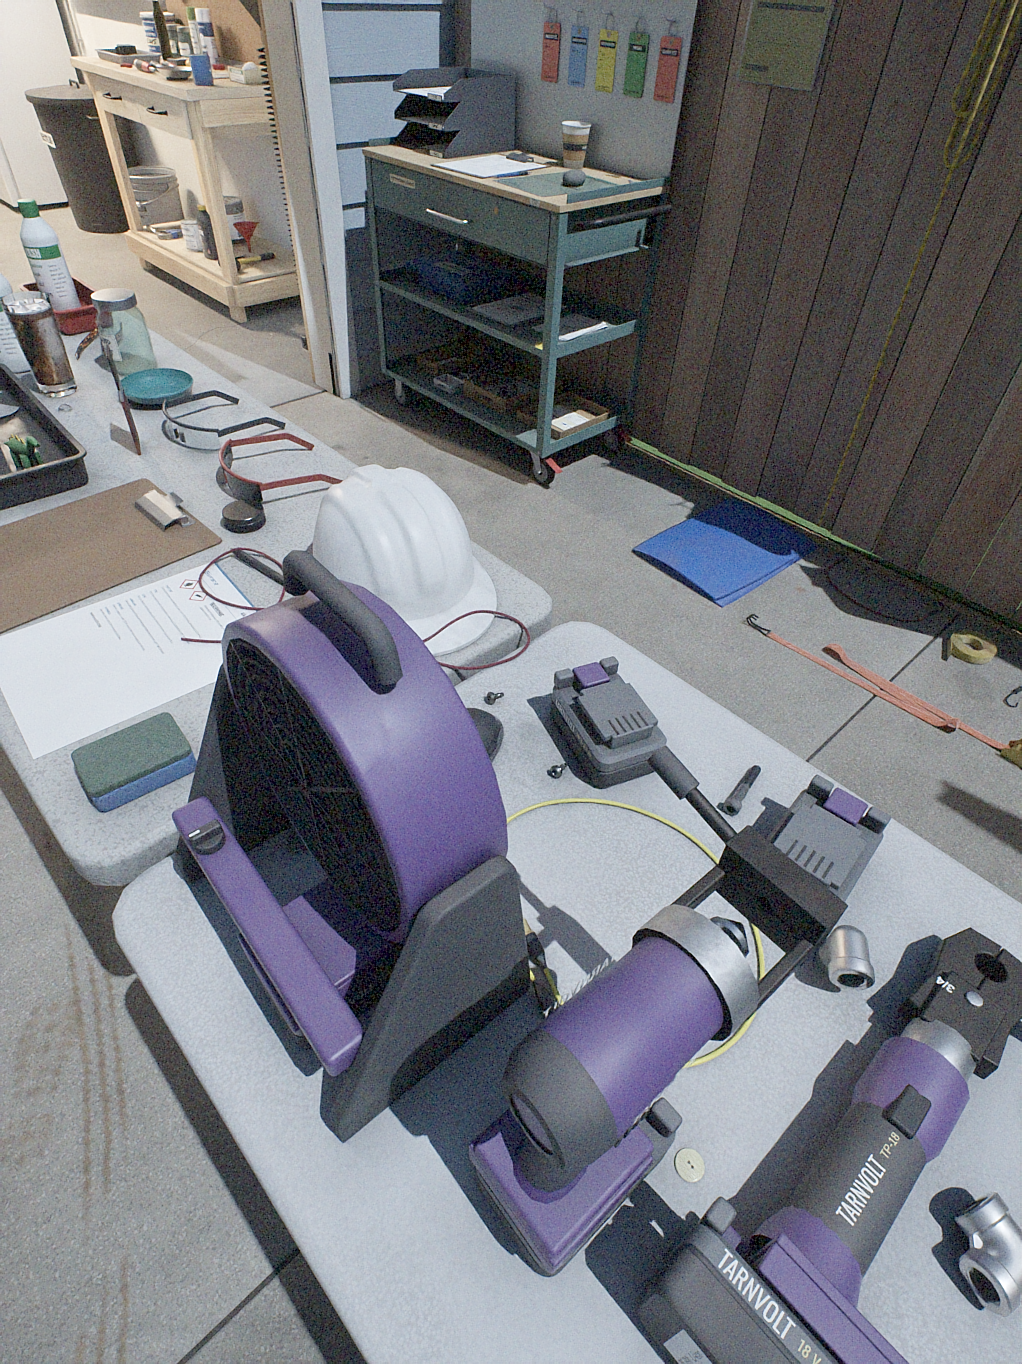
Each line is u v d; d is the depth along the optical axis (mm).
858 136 1878
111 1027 1272
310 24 2288
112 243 4485
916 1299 469
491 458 2765
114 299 1315
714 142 2140
